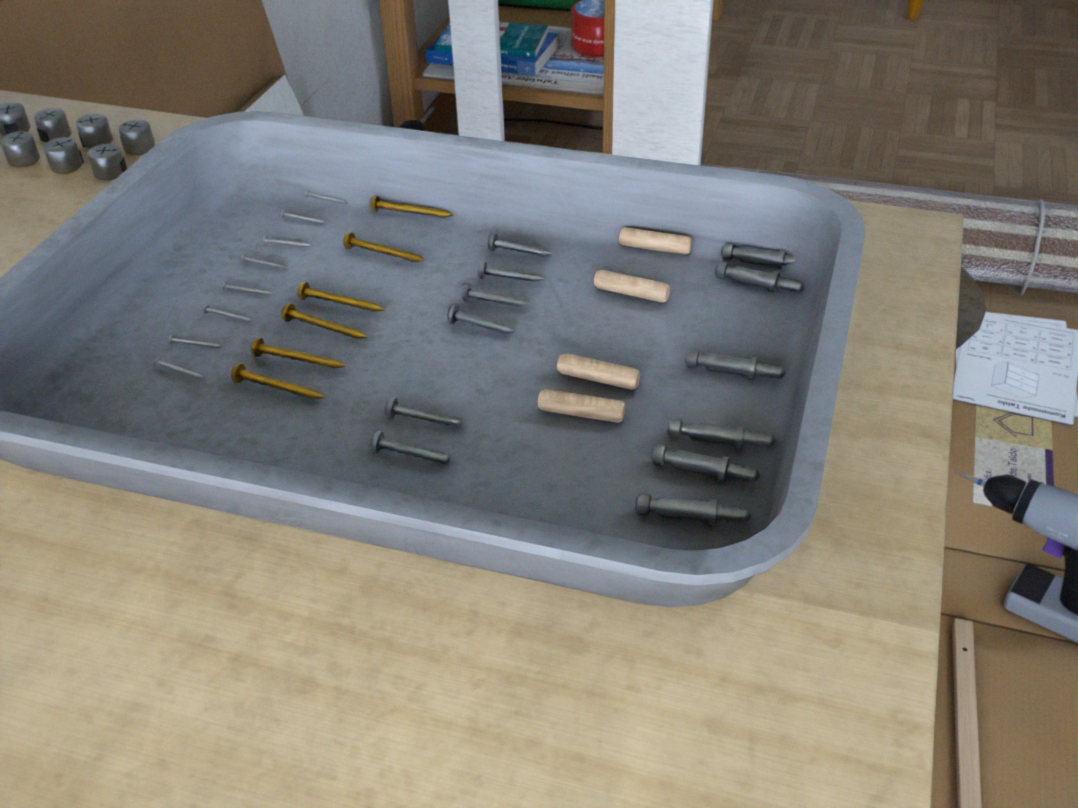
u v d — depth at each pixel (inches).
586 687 12.64
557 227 19.48
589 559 12.30
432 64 73.27
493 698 12.57
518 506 14.62
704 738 12.12
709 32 42.65
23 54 41.77
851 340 17.25
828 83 87.92
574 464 15.19
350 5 67.56
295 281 18.65
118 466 14.45
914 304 17.90
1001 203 64.99
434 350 17.15
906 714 12.28
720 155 79.88
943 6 98.42
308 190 20.58
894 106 84.69
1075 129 81.14
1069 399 58.78
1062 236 63.51
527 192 19.41
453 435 15.69
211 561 14.21
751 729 12.19
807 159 79.09
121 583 13.98
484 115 61.96
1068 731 44.23
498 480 14.99
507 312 17.84
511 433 15.69
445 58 72.88
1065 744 43.81
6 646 13.31
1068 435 56.86
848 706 12.37
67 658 13.15
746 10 99.14
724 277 18.21
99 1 45.22
